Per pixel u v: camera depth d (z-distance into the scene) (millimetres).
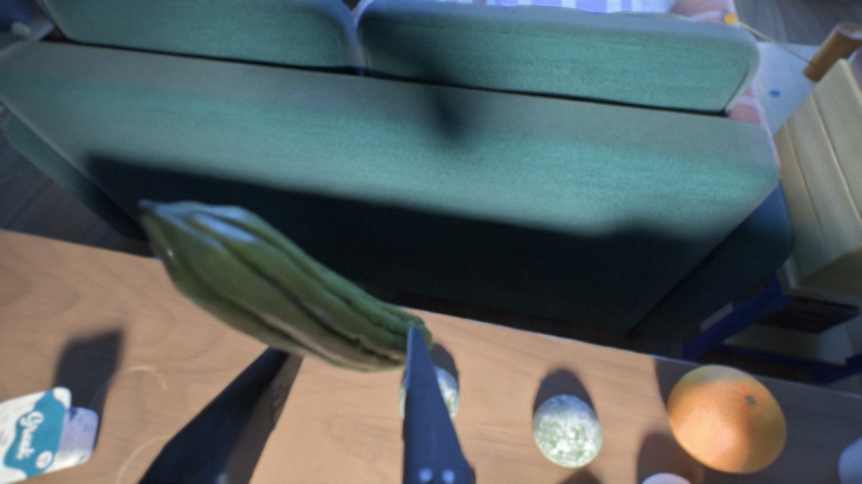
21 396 395
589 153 599
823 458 343
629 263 774
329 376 394
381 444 361
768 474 339
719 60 619
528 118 629
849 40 984
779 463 342
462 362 396
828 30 1930
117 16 774
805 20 1978
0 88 761
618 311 949
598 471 344
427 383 158
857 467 312
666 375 383
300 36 726
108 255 477
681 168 582
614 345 1181
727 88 643
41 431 327
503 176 655
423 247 894
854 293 763
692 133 600
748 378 316
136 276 460
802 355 1040
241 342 415
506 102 650
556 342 403
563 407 343
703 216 632
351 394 384
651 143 593
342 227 904
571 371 388
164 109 708
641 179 600
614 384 381
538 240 782
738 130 601
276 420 160
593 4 2103
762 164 569
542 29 644
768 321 1065
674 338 991
